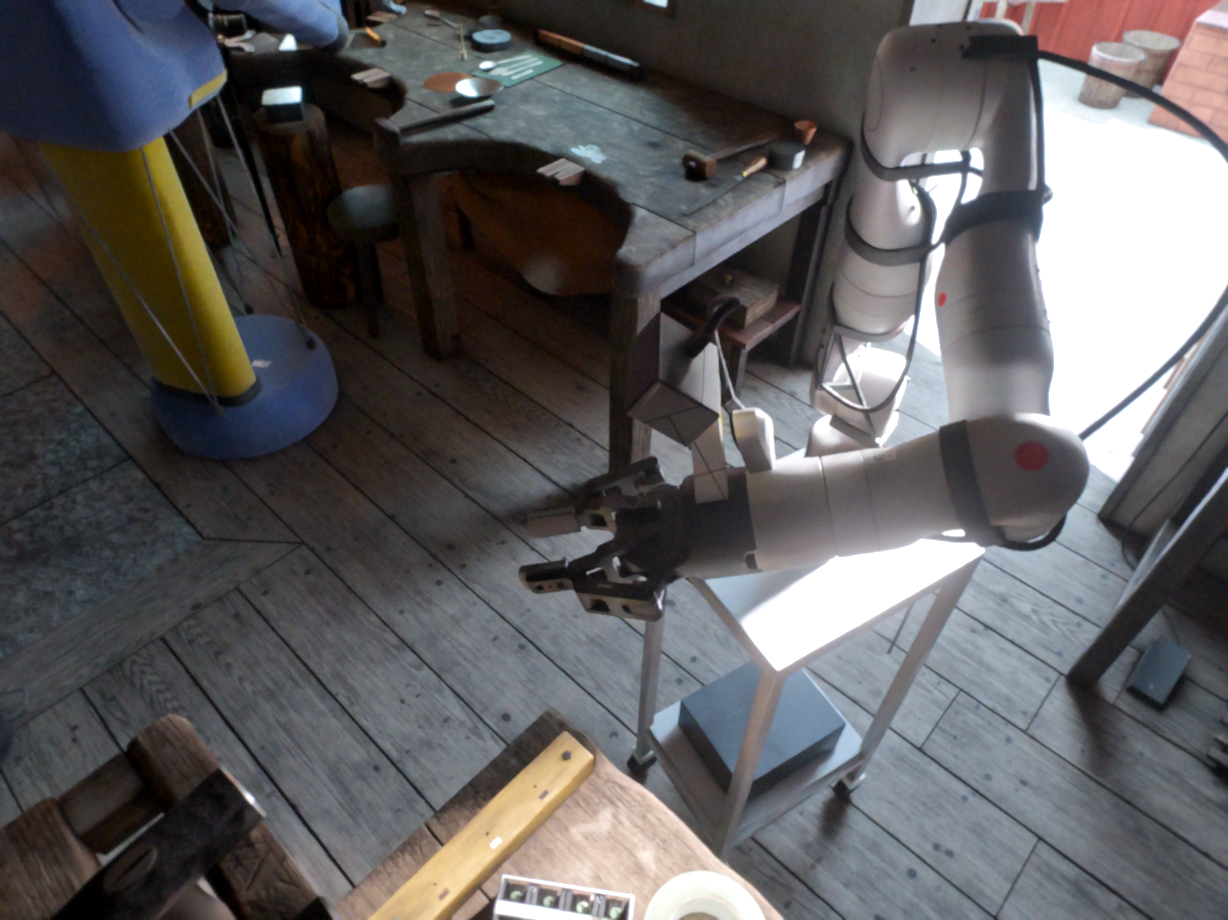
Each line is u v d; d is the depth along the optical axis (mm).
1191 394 2015
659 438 2580
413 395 2710
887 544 518
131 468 2457
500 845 855
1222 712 1939
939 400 2728
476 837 861
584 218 2296
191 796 451
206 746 518
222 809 445
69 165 1903
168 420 2425
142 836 436
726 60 2454
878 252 722
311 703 1925
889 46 587
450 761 1830
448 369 2808
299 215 2770
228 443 2435
